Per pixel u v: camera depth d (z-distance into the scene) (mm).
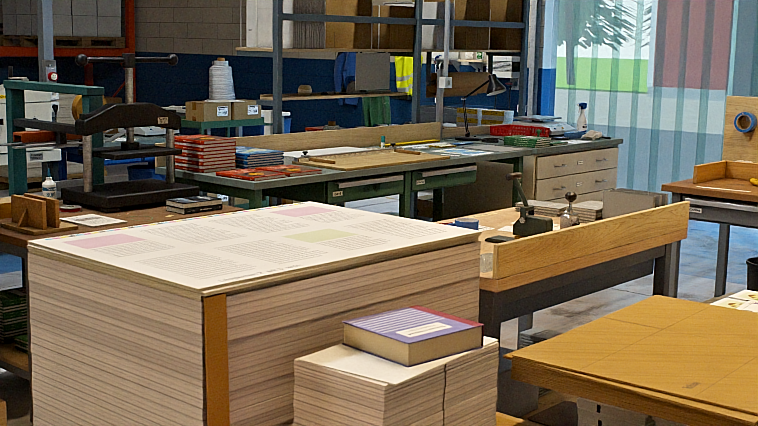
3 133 6844
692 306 3261
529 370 2698
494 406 2552
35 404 2749
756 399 2422
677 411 2446
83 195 4787
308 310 2479
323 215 3161
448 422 2405
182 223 2982
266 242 2735
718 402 2396
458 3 7368
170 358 2329
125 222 4448
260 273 2381
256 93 13043
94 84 15368
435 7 7105
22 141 5253
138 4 14459
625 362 2680
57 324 2632
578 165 7066
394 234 2881
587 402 2948
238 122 8351
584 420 2965
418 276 2777
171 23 14020
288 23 6147
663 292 3928
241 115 8412
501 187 6875
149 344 2377
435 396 2351
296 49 6157
